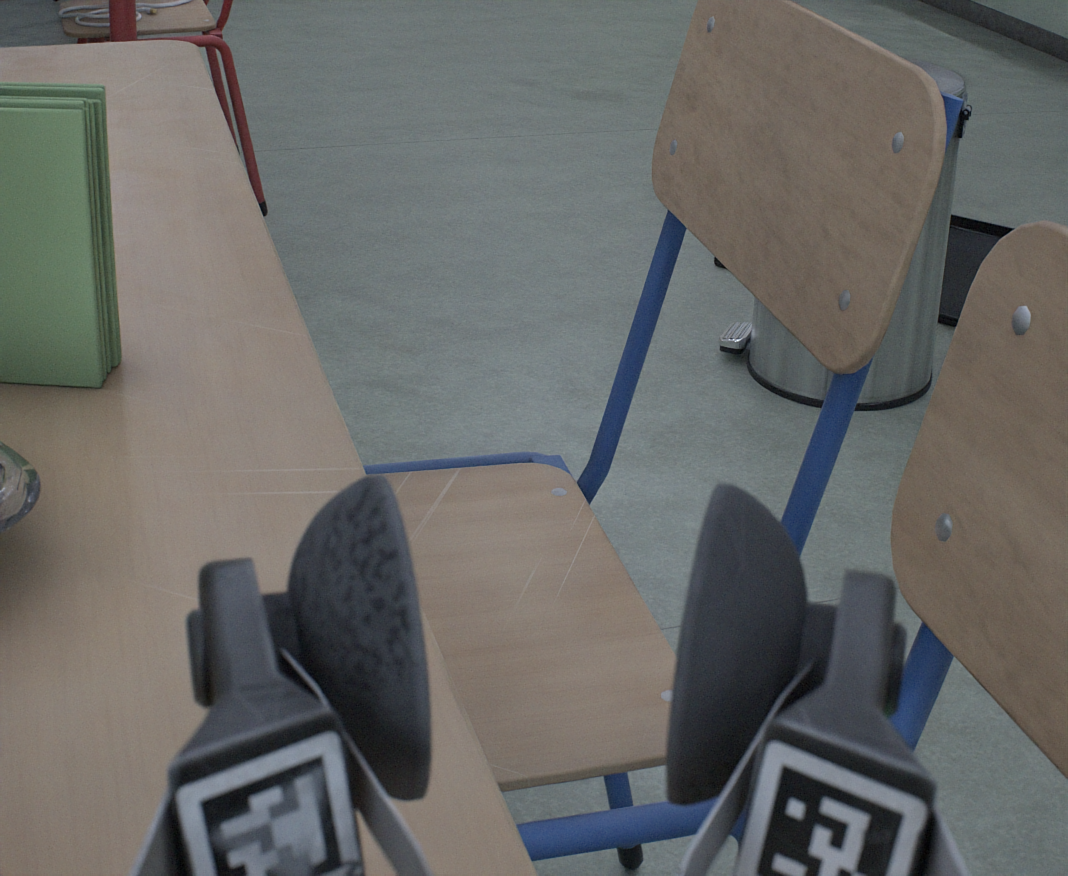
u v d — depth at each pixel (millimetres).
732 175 1013
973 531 606
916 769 153
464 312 2683
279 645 179
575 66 4385
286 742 154
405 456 2184
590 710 915
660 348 2581
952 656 642
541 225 3120
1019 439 590
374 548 176
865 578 187
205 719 154
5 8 4857
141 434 568
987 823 1503
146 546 495
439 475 1179
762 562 181
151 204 809
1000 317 613
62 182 571
